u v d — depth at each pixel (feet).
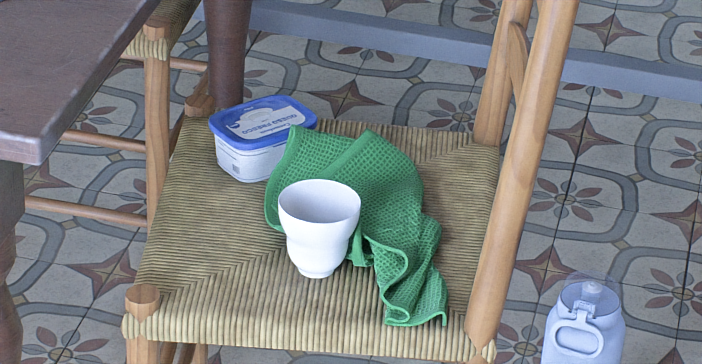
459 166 6.950
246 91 10.230
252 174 6.748
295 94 10.231
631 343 8.470
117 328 8.351
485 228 6.604
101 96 10.096
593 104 10.320
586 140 9.985
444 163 6.963
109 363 8.137
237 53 7.990
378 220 6.429
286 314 6.104
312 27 9.497
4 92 5.154
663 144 9.994
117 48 5.485
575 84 10.504
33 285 8.593
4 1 5.615
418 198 6.553
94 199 9.232
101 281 8.650
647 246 9.149
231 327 6.081
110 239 8.944
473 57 9.359
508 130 10.027
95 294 8.561
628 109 10.294
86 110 9.961
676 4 11.435
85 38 5.445
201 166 6.849
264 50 10.641
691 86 9.145
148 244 6.419
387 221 6.429
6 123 5.014
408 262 6.173
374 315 6.127
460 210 6.694
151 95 7.846
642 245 9.154
